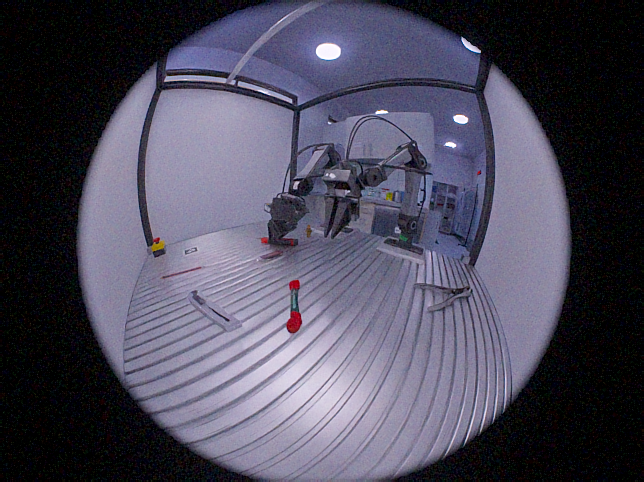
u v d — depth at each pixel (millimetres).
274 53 642
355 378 142
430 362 141
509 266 179
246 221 875
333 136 2031
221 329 192
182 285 267
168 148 330
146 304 153
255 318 235
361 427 69
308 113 1722
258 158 794
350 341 206
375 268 443
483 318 182
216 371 122
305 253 532
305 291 329
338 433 63
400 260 500
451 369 112
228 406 76
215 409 59
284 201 415
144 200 298
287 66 963
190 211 558
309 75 1228
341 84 1452
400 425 61
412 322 233
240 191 778
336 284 369
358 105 2100
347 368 159
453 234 3885
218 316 199
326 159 521
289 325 221
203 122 419
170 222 472
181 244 507
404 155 402
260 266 420
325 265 450
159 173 342
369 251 568
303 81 1346
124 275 125
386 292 331
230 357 148
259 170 833
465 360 118
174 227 498
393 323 238
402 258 523
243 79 786
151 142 227
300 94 1447
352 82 1362
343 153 1884
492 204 322
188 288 264
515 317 91
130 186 176
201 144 475
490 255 310
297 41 481
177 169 422
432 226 2019
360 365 162
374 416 81
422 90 1061
